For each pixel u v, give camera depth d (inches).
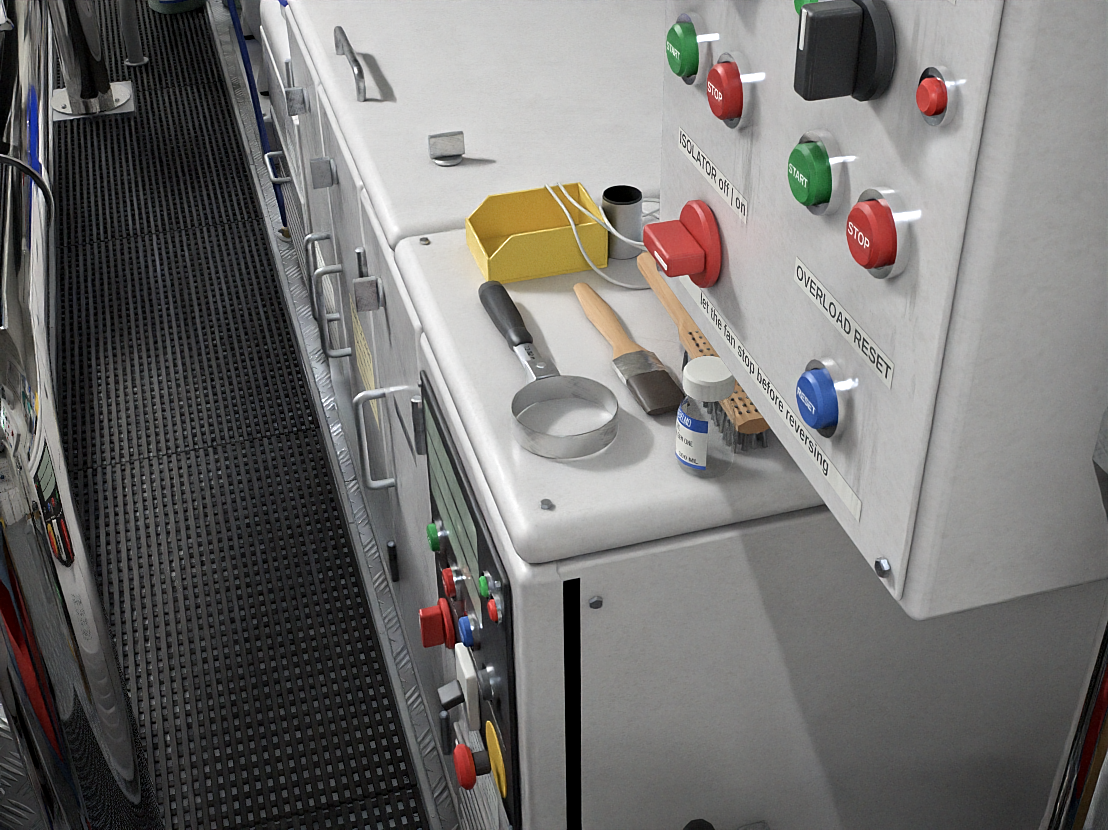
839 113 24.72
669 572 44.94
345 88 70.80
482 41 75.84
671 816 52.02
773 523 45.20
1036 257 21.79
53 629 51.14
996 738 55.20
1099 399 23.96
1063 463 24.59
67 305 116.74
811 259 26.92
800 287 27.64
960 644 51.26
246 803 75.05
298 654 83.40
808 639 48.69
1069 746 27.41
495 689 49.64
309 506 94.72
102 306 116.99
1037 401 23.55
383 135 66.11
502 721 50.10
